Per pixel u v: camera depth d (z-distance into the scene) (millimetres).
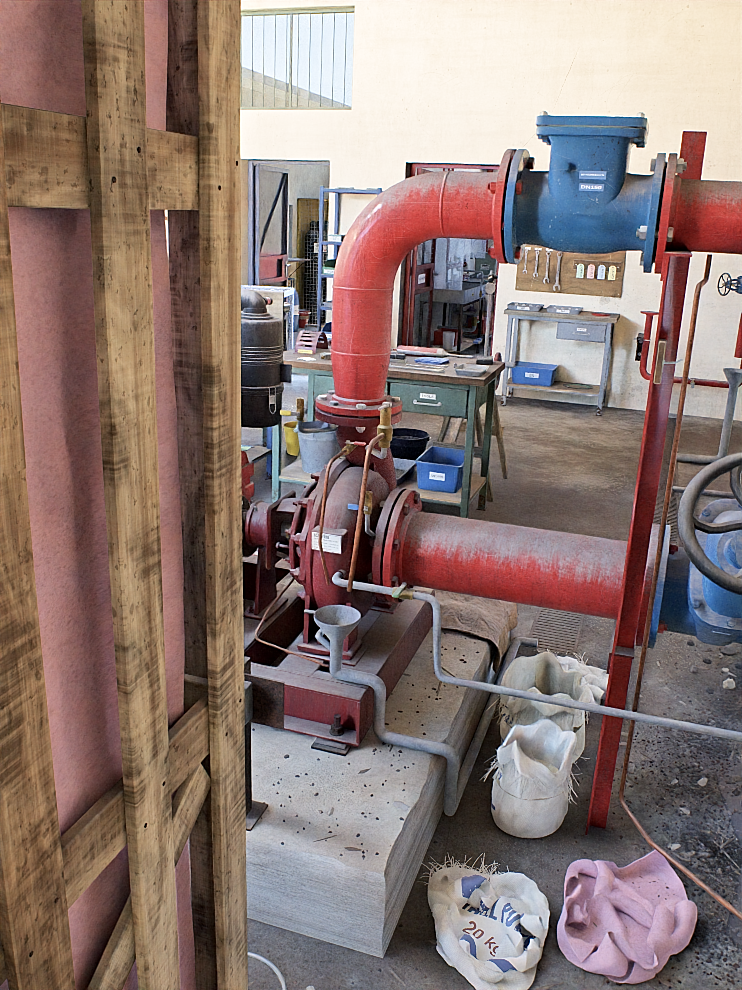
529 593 2380
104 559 982
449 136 7829
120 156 819
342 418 2387
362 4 7741
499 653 2967
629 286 7703
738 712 3033
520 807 2335
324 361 4599
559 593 2348
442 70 7688
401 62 7778
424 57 7704
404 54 7750
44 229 807
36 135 732
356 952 1975
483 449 4944
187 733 1155
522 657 2801
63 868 917
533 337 8098
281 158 8378
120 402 876
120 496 898
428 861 2271
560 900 2154
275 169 9142
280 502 2639
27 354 812
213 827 1264
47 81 792
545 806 2341
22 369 807
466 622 3086
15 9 734
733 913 1925
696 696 3129
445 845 2333
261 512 2649
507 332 7705
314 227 12340
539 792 2336
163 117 972
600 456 6317
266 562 2627
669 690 3164
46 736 830
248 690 1917
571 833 2397
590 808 2365
